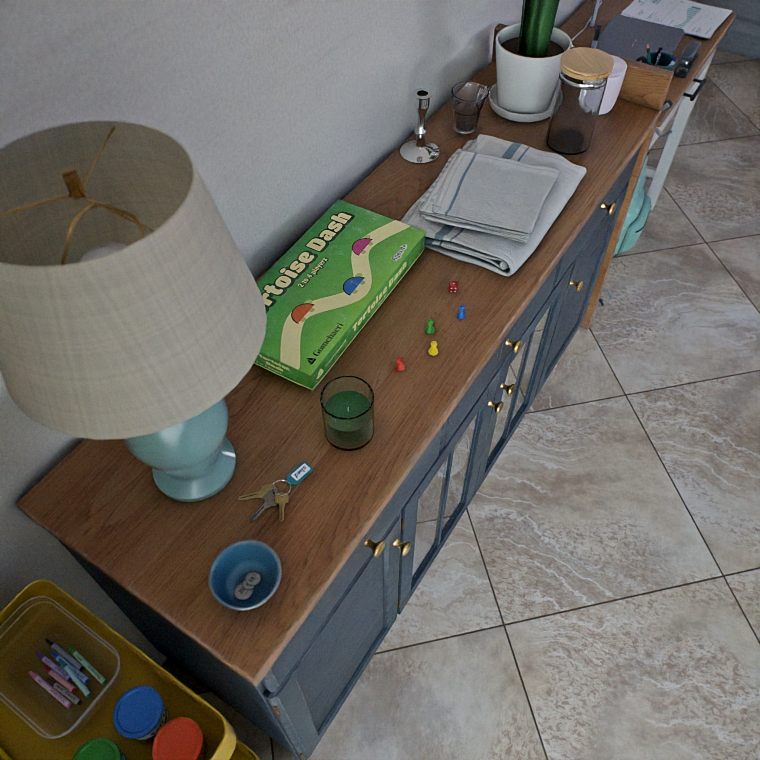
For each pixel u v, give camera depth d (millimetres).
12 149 680
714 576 1807
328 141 1323
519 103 1572
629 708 1611
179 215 609
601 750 1558
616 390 2185
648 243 2614
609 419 2117
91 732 974
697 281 2486
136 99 894
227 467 1012
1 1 698
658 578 1804
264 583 912
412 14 1384
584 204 1410
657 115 1612
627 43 2004
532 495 1957
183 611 899
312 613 984
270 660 863
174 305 635
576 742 1568
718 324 2356
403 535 1287
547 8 1432
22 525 1060
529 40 1498
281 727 1205
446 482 1435
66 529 972
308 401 1107
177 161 717
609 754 1553
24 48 739
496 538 1877
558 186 1397
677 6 2182
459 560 1839
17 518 1044
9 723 982
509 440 2072
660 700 1622
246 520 978
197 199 637
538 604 1764
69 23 771
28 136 683
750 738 1571
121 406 671
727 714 1602
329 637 1170
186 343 664
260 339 770
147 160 742
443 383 1127
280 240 1330
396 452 1046
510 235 1291
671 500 1944
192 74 957
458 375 1138
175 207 807
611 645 1700
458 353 1167
